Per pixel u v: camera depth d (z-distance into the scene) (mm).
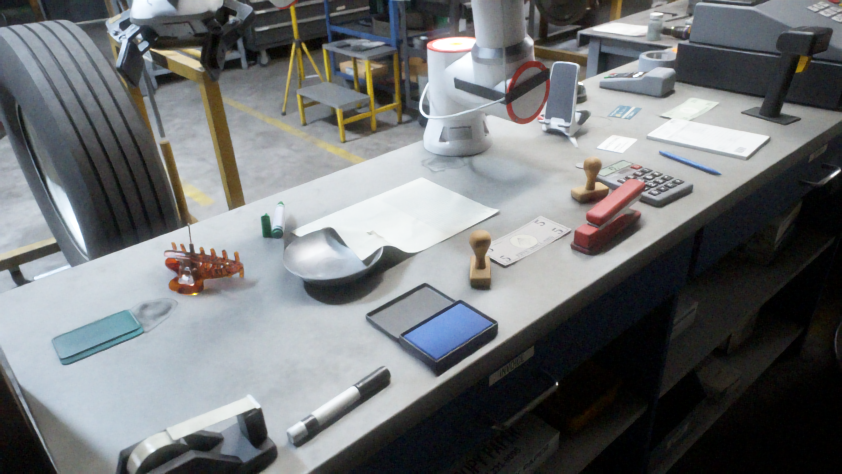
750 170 1172
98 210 1878
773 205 1318
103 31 7390
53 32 2002
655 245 978
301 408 702
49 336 841
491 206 1100
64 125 1827
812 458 1755
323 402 708
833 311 2299
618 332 1035
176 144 4105
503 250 967
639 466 1440
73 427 697
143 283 940
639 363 1320
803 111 1417
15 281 2681
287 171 3642
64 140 1823
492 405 846
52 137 1839
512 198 1123
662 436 1682
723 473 1724
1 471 689
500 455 1176
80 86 1882
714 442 1813
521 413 828
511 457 1171
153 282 941
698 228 1067
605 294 952
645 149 1282
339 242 983
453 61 1216
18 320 876
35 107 1850
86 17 7887
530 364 875
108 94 1910
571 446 1249
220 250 1014
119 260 1002
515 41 1098
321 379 741
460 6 3506
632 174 1151
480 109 1204
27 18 6484
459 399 785
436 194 1150
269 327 832
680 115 1434
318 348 790
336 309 859
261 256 991
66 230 2471
